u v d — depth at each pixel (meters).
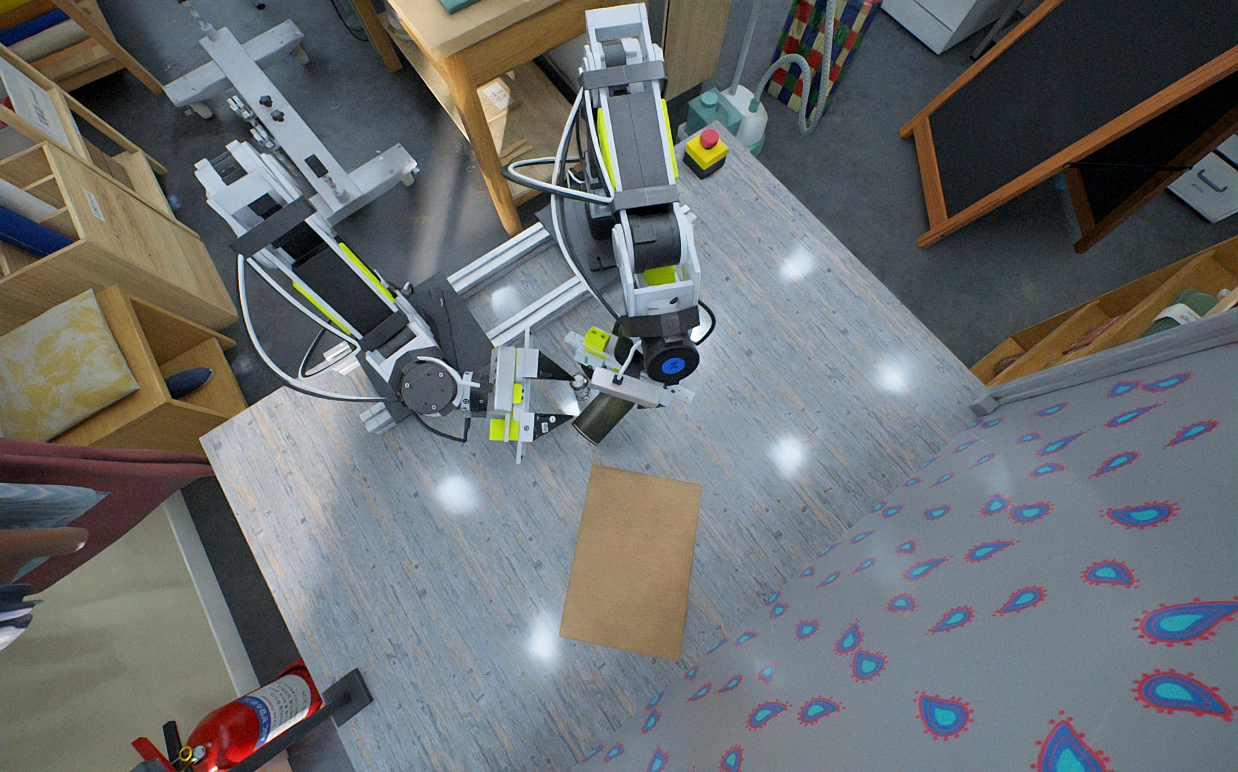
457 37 1.041
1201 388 0.483
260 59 1.887
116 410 1.173
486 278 0.921
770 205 0.987
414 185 1.879
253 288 1.746
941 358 0.886
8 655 0.922
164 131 1.964
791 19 1.739
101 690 1.023
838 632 0.538
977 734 0.314
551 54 1.910
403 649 0.745
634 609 0.757
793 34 1.772
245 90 1.769
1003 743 0.297
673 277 0.528
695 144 0.968
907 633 0.455
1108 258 1.770
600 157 0.451
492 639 0.748
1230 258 1.026
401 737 0.710
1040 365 1.249
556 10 1.161
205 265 1.707
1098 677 0.294
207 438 0.846
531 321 0.867
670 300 0.508
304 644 0.747
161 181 1.889
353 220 1.832
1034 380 0.747
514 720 0.716
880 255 1.778
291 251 0.556
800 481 0.819
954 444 0.814
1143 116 1.181
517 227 1.768
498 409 0.562
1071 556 0.399
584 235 0.902
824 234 0.966
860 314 0.913
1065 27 1.392
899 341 0.896
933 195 1.749
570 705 0.721
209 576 1.433
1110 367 0.642
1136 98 1.208
